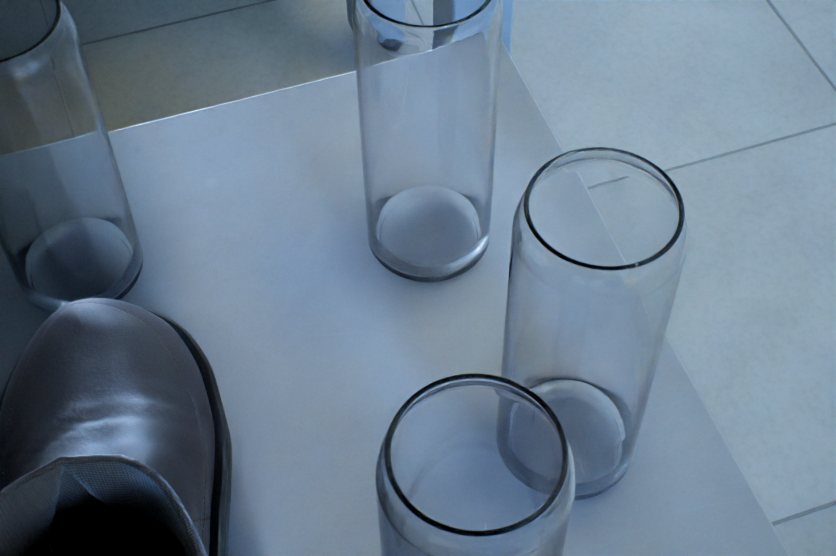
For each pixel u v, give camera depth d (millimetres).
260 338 649
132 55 1091
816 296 932
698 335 912
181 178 714
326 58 1087
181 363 590
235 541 582
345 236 688
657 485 597
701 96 1055
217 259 679
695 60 1081
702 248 960
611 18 1113
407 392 628
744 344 907
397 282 669
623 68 1076
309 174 715
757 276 943
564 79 1069
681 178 1002
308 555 577
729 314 923
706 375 892
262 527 586
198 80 1072
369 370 636
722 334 913
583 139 1028
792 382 888
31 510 409
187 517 389
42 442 547
